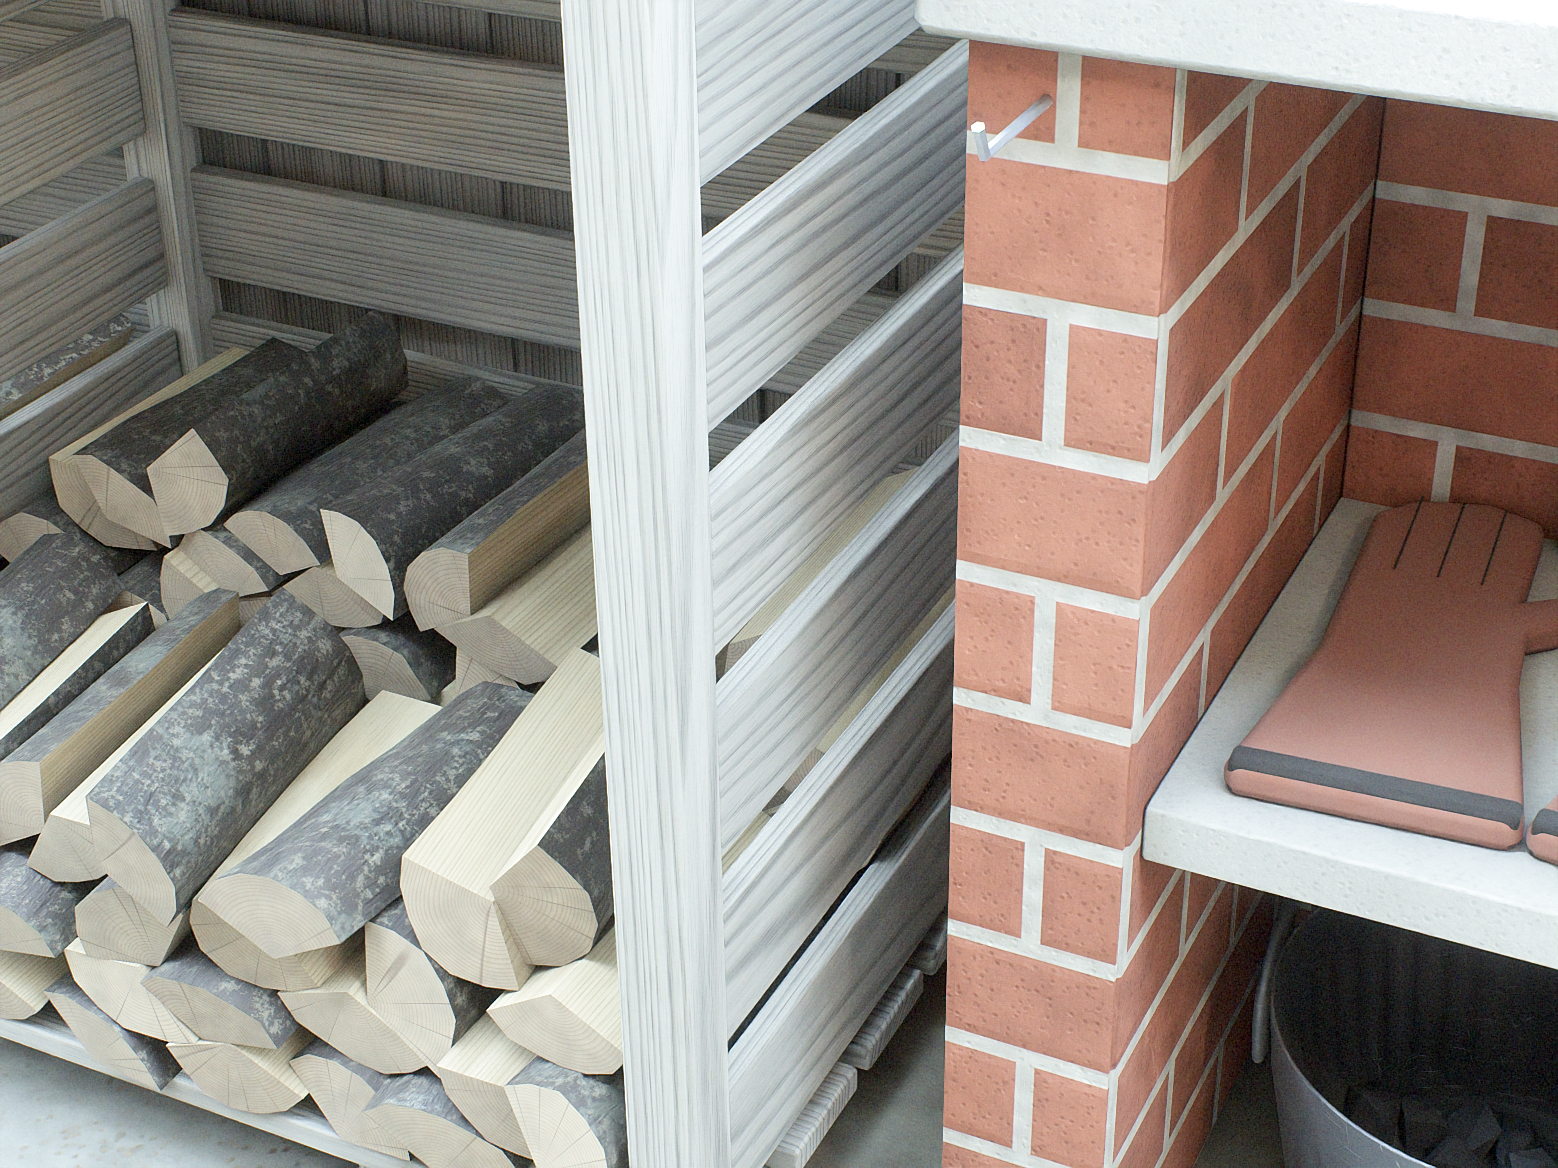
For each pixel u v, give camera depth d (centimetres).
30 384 191.6
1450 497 158.0
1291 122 130.0
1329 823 130.8
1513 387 152.8
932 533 153.2
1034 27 109.3
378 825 150.8
